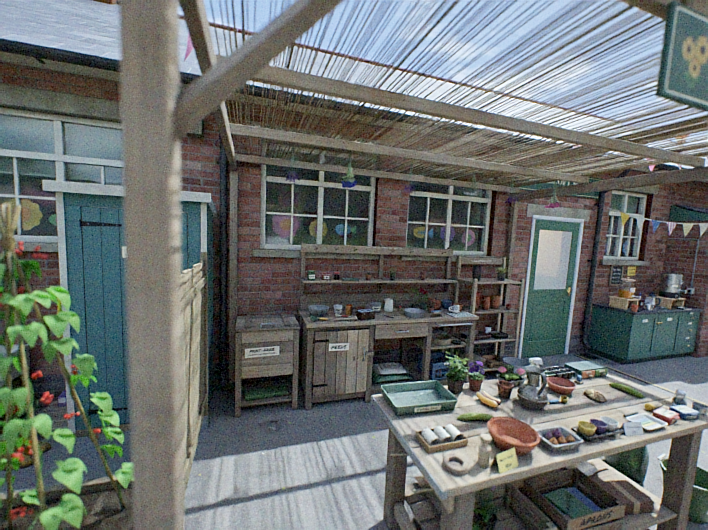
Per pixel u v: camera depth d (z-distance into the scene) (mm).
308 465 2319
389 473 1827
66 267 2333
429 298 3942
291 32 578
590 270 4869
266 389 3125
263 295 3386
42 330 930
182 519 637
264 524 1833
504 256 4367
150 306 536
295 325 2995
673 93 867
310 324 2917
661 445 2752
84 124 2821
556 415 1703
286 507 1955
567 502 1748
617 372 4330
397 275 3870
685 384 4041
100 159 2864
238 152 3148
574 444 1412
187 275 1880
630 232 5288
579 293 4918
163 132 513
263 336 2867
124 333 2506
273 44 568
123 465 1296
